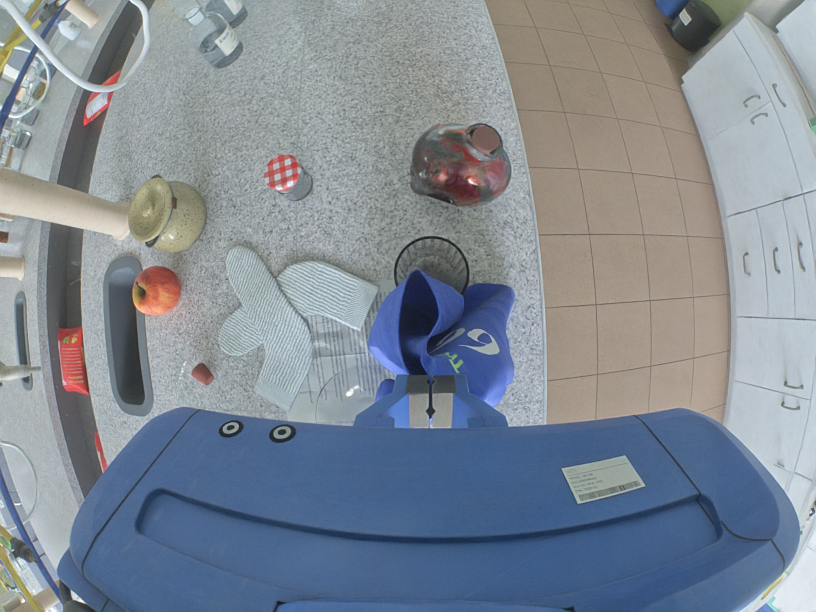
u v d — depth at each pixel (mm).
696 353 1152
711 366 1142
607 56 1156
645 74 1138
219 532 55
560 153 1198
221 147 395
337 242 382
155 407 411
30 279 451
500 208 367
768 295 822
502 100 363
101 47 468
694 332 1152
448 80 368
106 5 448
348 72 379
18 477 502
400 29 372
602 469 66
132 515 50
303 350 383
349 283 377
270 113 389
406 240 376
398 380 132
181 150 402
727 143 900
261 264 387
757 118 650
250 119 391
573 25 1165
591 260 1196
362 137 378
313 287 380
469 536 55
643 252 1174
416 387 127
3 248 477
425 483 70
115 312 429
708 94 900
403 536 56
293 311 379
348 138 380
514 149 364
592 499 58
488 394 176
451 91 368
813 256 533
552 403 1217
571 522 54
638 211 1172
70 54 458
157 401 410
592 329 1200
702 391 1148
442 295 222
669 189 1152
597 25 1151
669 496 52
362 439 85
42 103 467
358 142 379
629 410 1187
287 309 379
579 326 1205
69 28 400
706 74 849
